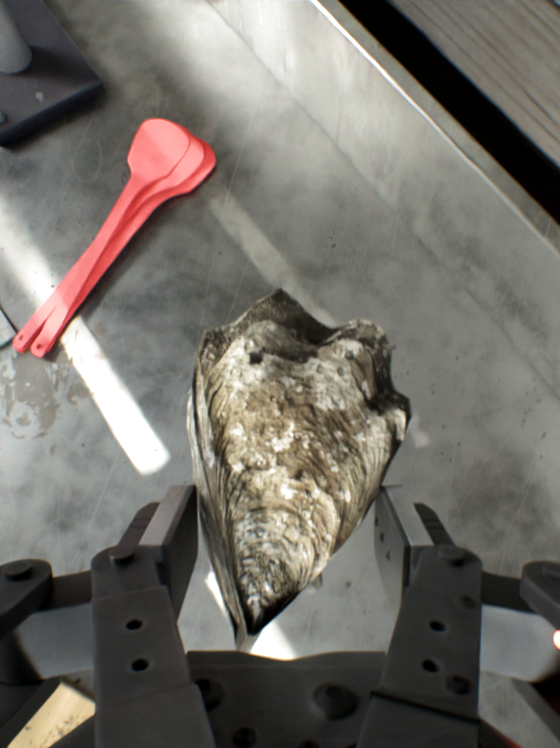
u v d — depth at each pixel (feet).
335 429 0.501
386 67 1.121
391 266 1.354
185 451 1.232
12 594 0.326
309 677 0.265
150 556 0.369
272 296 0.574
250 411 0.485
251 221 1.401
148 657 0.250
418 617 0.278
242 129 1.486
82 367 1.296
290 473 0.465
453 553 0.363
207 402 0.486
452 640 0.261
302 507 0.455
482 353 1.282
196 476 0.506
